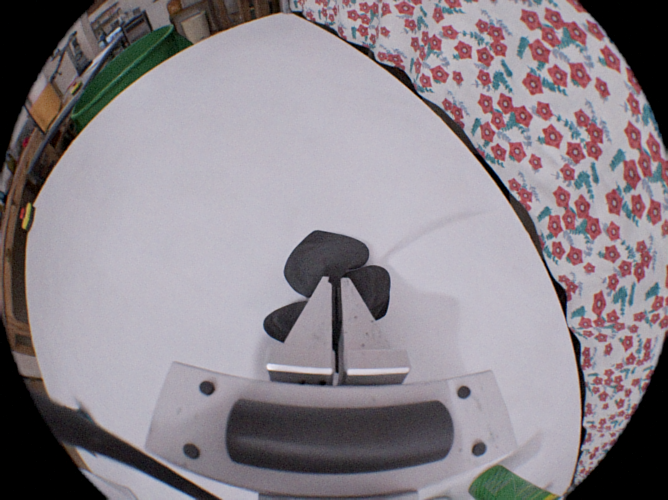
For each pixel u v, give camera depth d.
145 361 0.214
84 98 0.474
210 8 1.468
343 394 0.075
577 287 0.223
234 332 0.235
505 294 0.251
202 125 0.319
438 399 0.072
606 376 0.137
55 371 0.159
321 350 0.091
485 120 0.269
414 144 0.310
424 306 0.248
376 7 0.282
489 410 0.064
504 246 0.270
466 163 0.305
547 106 0.162
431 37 0.242
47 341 0.178
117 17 1.163
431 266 0.261
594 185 0.150
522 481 0.098
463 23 0.182
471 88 0.257
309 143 0.305
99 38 1.205
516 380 0.217
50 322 0.197
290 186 0.285
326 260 0.161
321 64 0.366
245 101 0.333
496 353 0.230
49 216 0.271
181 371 0.071
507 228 0.278
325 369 0.083
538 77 0.146
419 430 0.053
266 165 0.294
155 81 0.381
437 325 0.241
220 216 0.273
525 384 0.213
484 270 0.260
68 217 0.270
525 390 0.211
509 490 0.096
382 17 0.278
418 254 0.264
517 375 0.219
